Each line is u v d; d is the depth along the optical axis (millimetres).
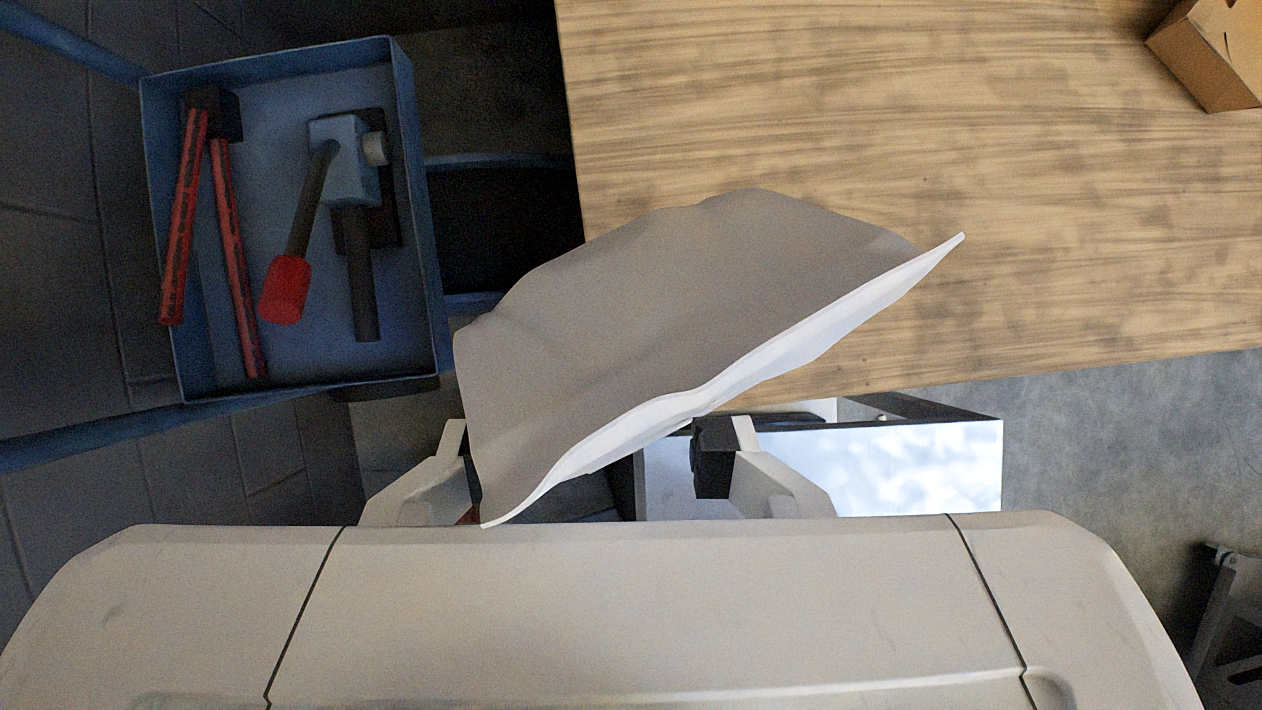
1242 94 459
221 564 113
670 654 102
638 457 1263
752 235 178
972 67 502
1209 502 1480
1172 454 1460
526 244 756
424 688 95
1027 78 504
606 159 498
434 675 97
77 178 657
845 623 107
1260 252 530
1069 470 1451
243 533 120
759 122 500
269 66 555
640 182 501
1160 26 493
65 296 632
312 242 607
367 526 124
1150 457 1458
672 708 97
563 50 487
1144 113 511
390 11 1174
